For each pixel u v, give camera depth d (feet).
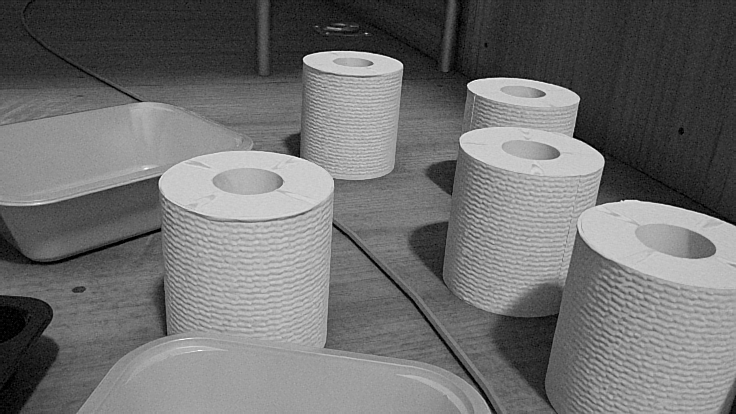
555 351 1.312
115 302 1.541
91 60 3.459
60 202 1.564
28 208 1.543
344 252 1.822
